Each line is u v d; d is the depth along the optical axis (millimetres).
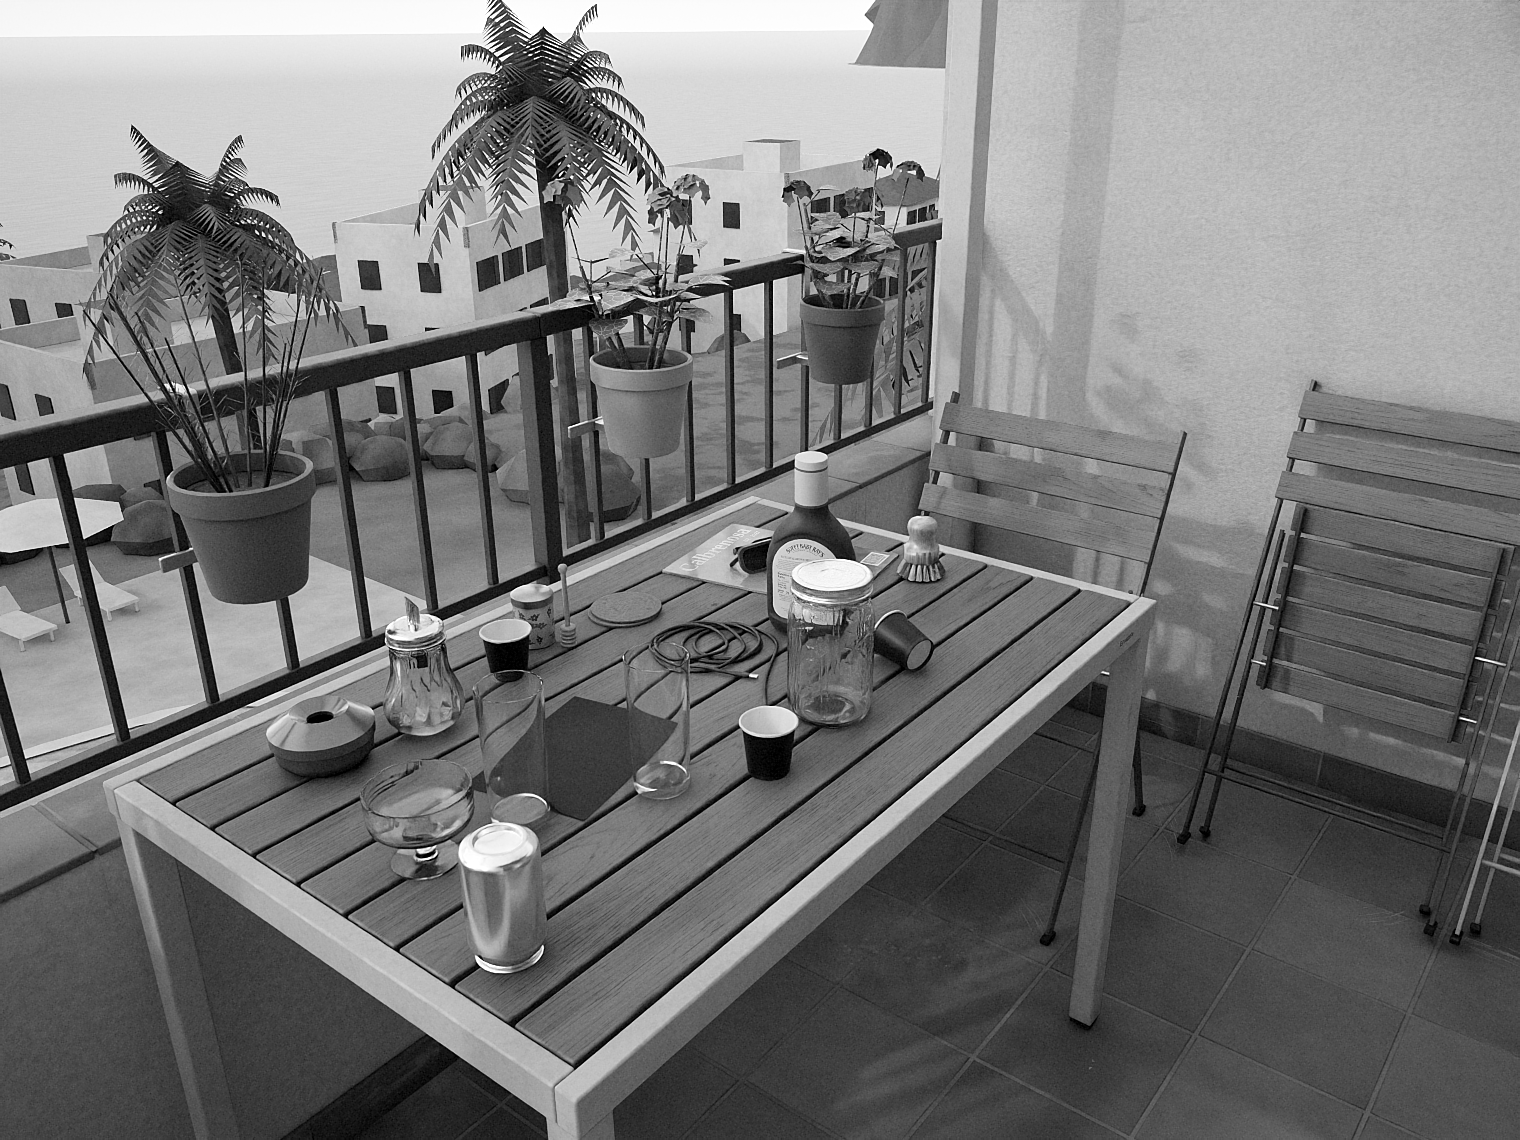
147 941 1388
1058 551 2802
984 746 1360
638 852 1193
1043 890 2291
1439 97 2084
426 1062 1869
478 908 1005
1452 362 2197
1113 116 2422
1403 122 2127
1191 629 2663
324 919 1102
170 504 1345
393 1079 1822
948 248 2420
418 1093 1862
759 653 1565
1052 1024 1983
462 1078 1891
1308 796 2565
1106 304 2551
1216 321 2426
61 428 1287
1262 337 2382
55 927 1361
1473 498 2245
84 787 1484
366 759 1343
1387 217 2187
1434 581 2179
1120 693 1740
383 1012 1783
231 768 1329
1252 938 2168
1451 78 2065
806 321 2177
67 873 1357
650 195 1781
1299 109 2219
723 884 1142
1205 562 2596
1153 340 2514
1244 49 2243
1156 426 2568
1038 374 2694
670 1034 992
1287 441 2415
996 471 2264
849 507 2453
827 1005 2025
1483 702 2147
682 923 1093
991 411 2279
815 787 1288
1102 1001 2029
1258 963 2108
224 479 1332
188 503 1308
